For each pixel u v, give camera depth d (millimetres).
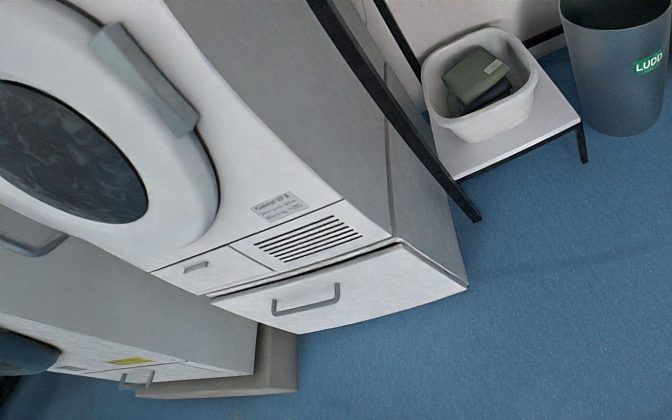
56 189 183
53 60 136
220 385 492
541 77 952
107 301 296
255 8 359
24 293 183
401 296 630
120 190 223
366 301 607
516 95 733
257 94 308
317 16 437
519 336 610
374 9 967
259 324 640
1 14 101
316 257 467
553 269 718
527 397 494
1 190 152
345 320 659
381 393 551
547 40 1244
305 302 549
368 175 514
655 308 561
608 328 565
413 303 675
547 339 588
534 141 789
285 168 341
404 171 704
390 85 916
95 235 241
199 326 456
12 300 166
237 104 275
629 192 807
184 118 235
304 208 389
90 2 158
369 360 626
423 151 660
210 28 257
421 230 623
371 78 527
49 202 189
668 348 484
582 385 485
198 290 442
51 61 135
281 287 489
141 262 351
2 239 147
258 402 536
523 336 608
